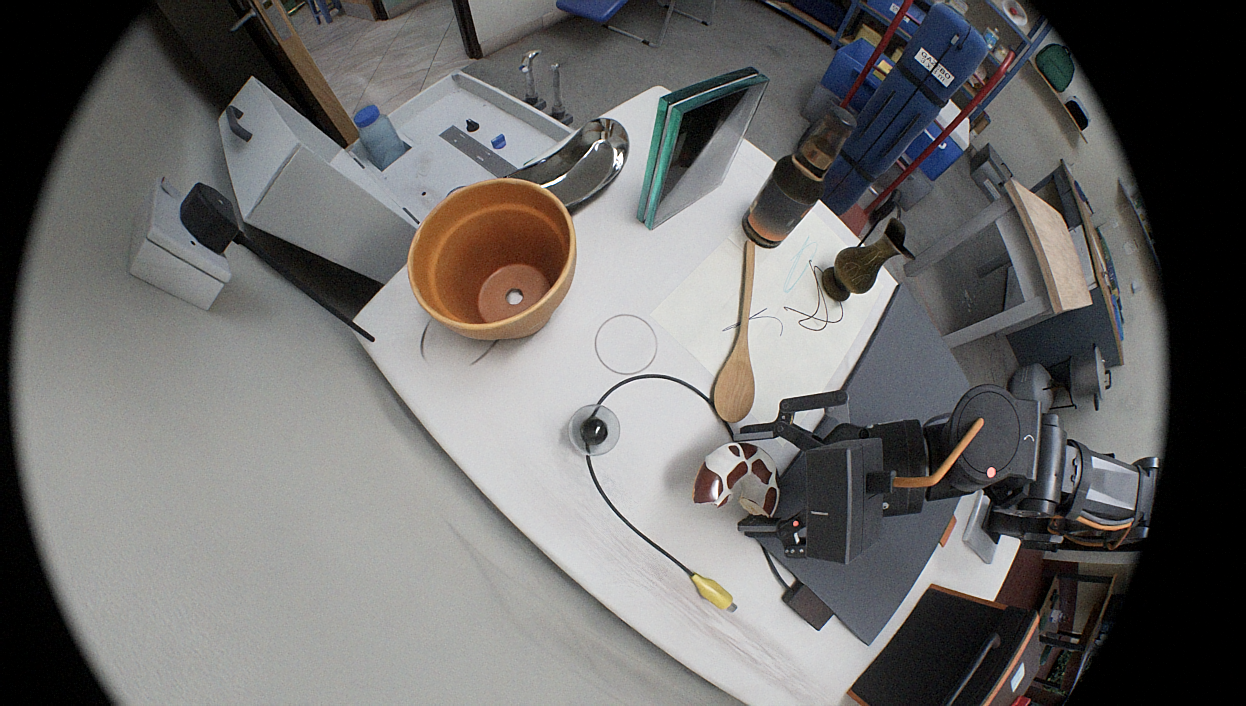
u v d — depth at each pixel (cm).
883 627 31.8
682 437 38.8
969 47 25.7
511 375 40.0
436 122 66.5
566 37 146.8
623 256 42.5
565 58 142.1
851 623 32.3
